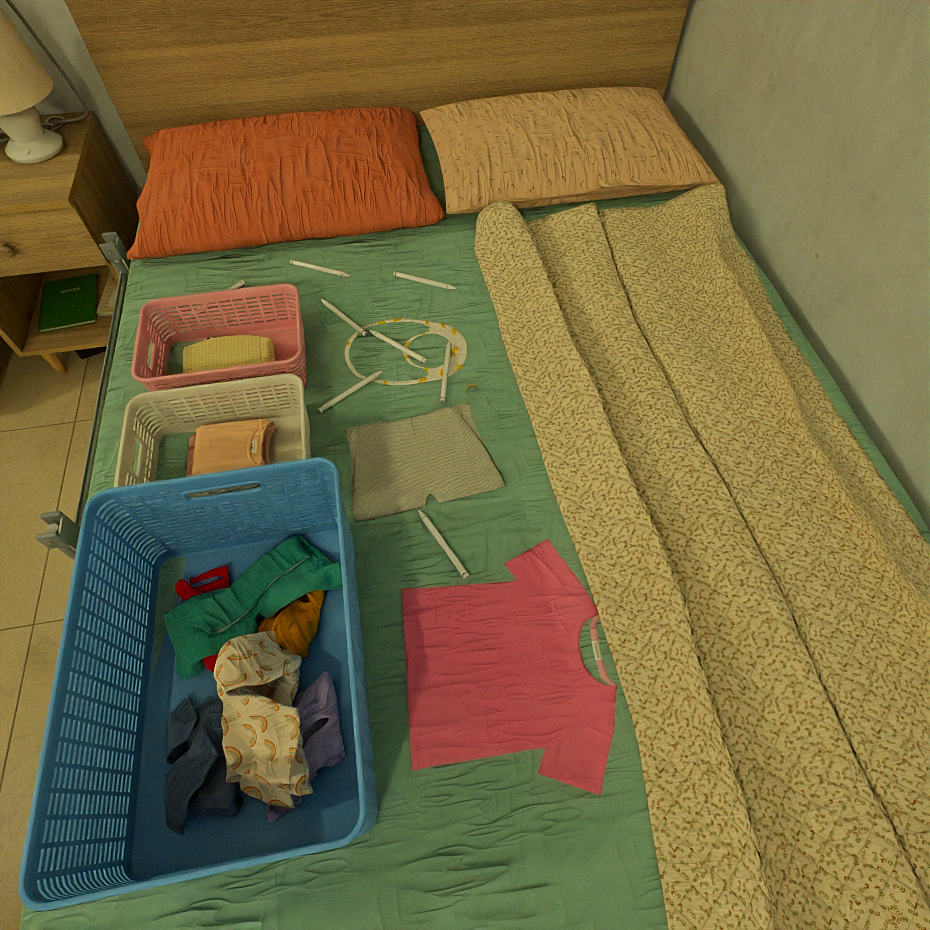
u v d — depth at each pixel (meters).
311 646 0.875
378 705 0.833
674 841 0.742
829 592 0.913
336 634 0.885
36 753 1.252
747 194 1.430
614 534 0.953
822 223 1.208
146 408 1.015
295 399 1.120
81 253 1.434
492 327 1.221
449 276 1.303
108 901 0.714
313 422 1.092
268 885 0.723
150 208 1.283
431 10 1.424
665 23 1.542
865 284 1.124
